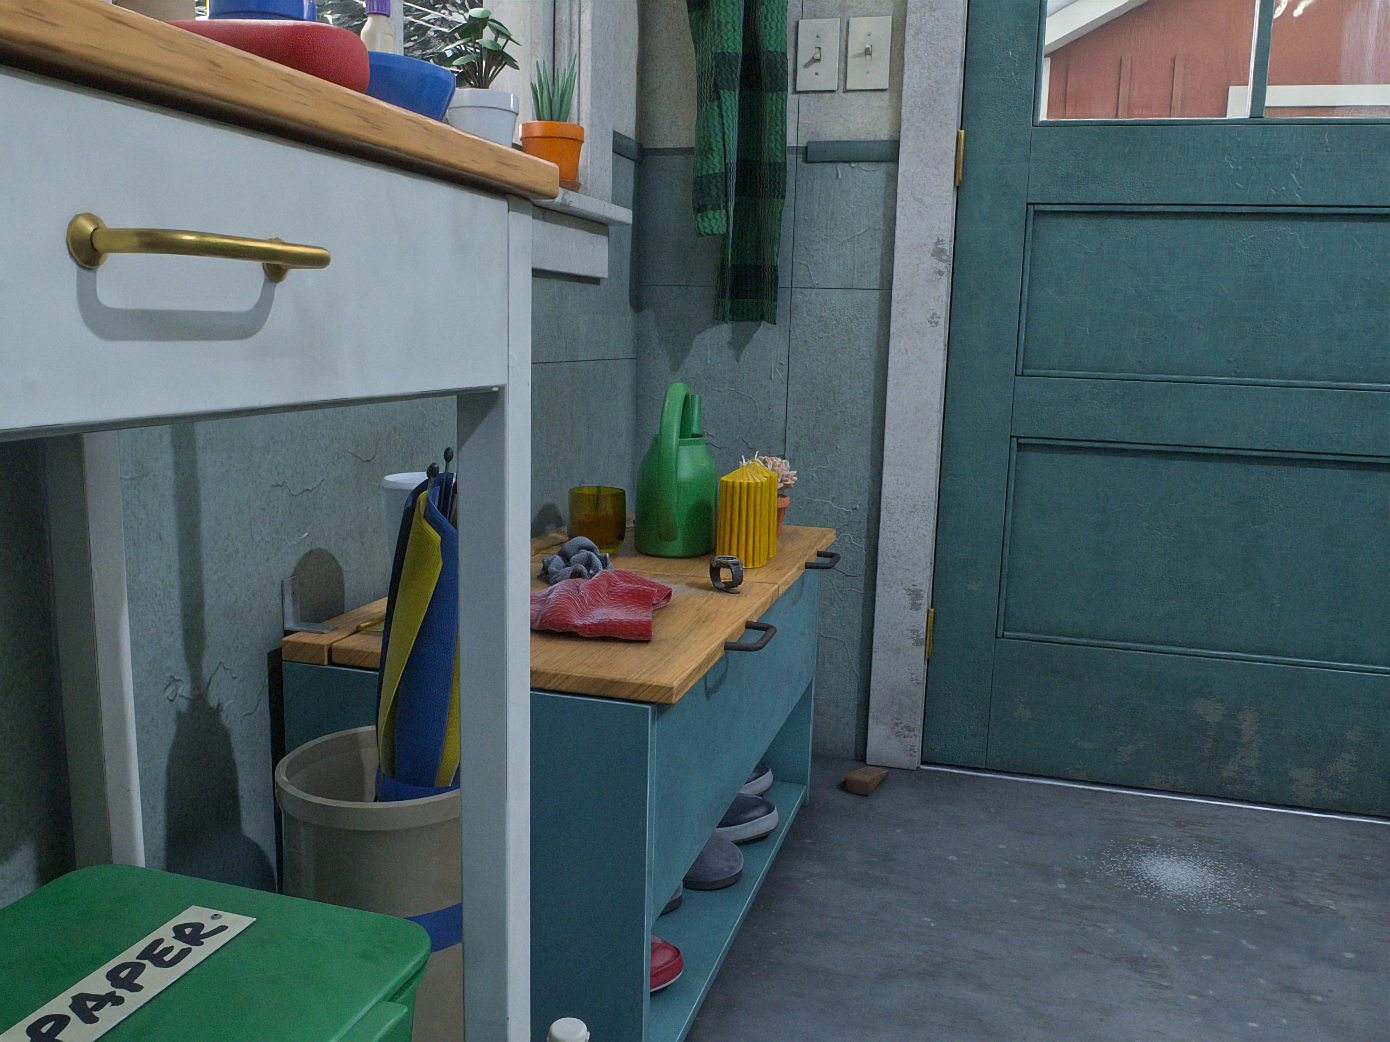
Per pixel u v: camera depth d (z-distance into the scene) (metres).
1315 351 1.782
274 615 1.105
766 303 1.955
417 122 0.543
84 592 0.812
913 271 1.896
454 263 0.611
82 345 0.373
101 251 0.369
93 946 0.701
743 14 1.868
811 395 1.996
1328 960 1.425
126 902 0.756
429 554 0.859
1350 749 1.844
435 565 0.859
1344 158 1.713
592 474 1.904
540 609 1.177
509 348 0.694
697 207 1.870
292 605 1.126
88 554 0.807
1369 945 1.463
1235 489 1.847
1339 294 1.759
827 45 1.890
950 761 2.033
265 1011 0.642
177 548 0.968
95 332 0.378
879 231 1.920
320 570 1.174
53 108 0.353
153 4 0.619
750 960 1.401
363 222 0.525
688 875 1.495
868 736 2.045
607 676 1.003
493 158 0.621
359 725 1.079
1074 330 1.877
